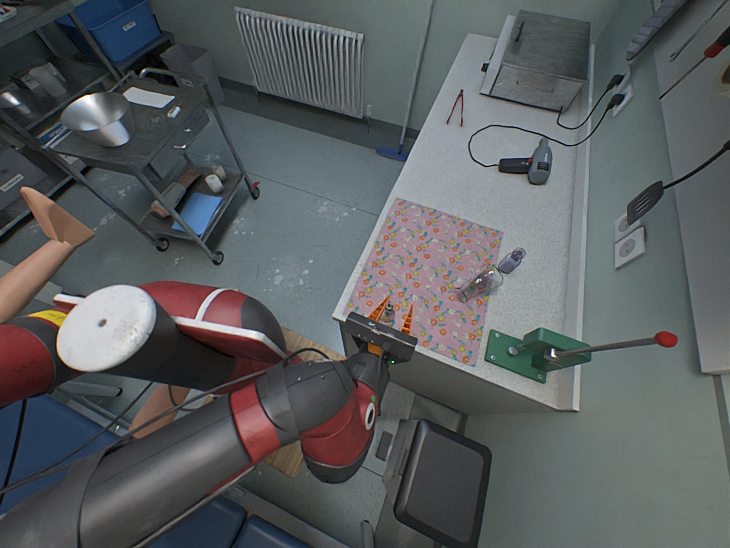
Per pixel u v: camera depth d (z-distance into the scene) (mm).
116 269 1912
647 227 718
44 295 1448
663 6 899
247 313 517
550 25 1478
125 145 1266
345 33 1968
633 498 515
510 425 1010
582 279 892
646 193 675
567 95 1307
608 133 1083
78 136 1291
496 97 1445
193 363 345
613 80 1116
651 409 542
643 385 575
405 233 1037
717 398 447
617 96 1046
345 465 366
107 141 1218
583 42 1397
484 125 1339
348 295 924
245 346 328
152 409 719
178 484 247
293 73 2349
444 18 1771
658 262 648
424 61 2010
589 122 1262
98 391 1415
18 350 326
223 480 262
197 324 312
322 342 1694
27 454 854
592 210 997
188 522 783
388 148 2467
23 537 216
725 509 392
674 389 514
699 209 577
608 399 645
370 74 2231
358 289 931
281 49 2213
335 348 1678
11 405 915
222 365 412
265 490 1359
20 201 2022
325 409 309
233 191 1894
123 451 265
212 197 1850
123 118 1189
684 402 491
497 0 1613
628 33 1227
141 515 235
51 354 352
